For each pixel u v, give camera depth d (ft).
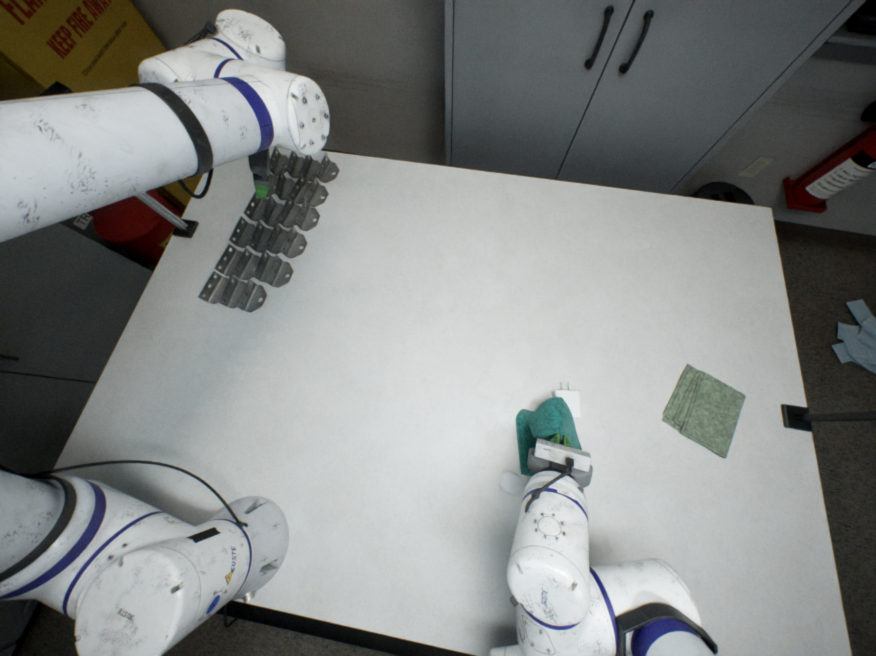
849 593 4.198
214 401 2.701
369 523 2.401
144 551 1.570
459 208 3.288
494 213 3.263
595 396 2.674
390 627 2.201
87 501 1.587
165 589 1.509
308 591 2.272
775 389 2.673
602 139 3.362
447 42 2.812
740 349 2.784
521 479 2.394
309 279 3.053
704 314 2.890
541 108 3.188
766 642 2.149
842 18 2.178
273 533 2.252
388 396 2.696
